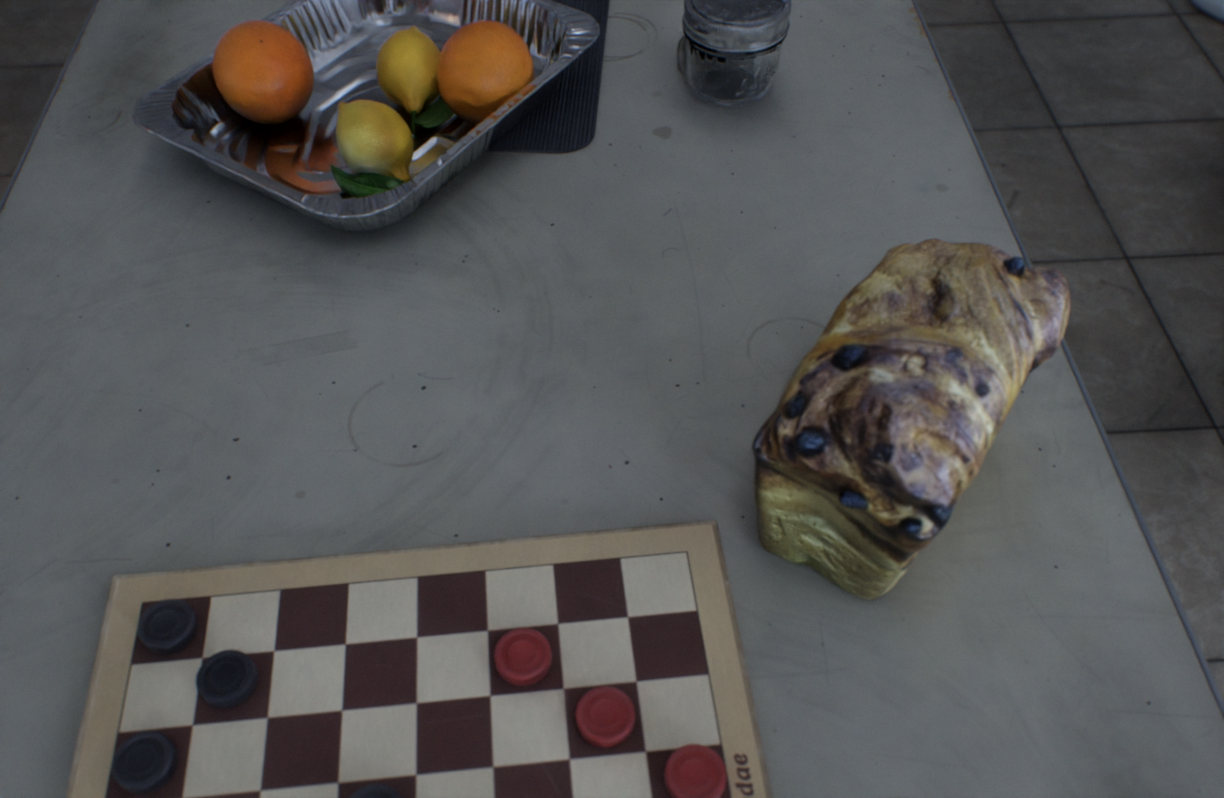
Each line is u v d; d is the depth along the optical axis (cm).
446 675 53.3
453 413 65.2
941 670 53.9
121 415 65.8
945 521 48.1
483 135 77.8
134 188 79.6
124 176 80.5
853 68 87.0
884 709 52.7
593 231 75.3
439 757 50.7
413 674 53.4
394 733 51.5
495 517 60.4
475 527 60.0
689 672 53.1
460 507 60.9
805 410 48.8
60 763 52.0
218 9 95.0
